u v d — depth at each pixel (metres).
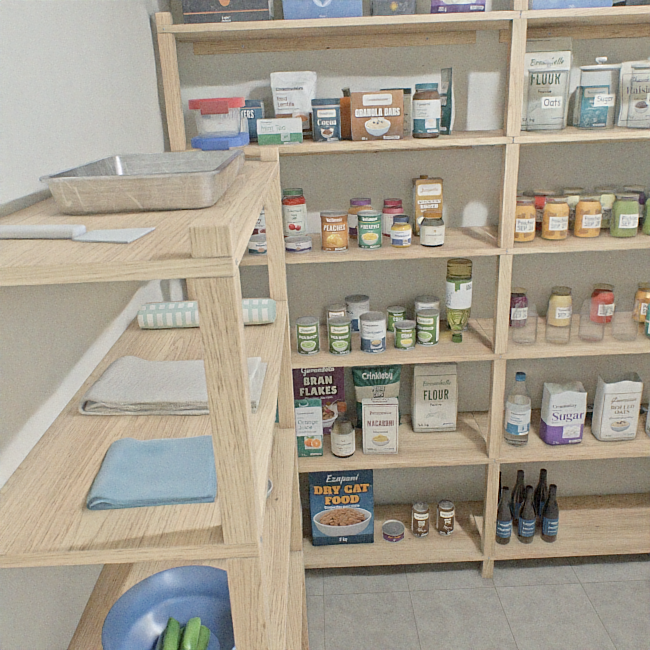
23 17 0.943
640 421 2.343
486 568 2.304
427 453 2.196
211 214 0.805
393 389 2.310
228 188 1.023
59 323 1.025
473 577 2.326
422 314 2.068
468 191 2.184
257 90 2.060
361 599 2.247
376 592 2.276
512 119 1.780
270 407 0.999
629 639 2.041
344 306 2.215
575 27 1.998
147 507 0.767
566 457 2.154
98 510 0.765
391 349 2.090
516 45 1.716
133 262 0.590
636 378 2.200
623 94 2.012
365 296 2.268
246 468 0.665
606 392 2.157
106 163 1.066
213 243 0.584
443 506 2.372
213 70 2.038
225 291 0.600
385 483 2.572
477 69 2.052
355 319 2.227
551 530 2.314
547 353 2.023
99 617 1.055
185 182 0.822
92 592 1.109
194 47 1.995
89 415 0.997
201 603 1.040
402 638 2.081
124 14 1.464
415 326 2.228
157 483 0.803
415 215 2.076
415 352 2.059
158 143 1.734
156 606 1.028
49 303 0.991
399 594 2.262
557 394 2.142
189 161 1.118
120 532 0.725
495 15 1.690
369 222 1.919
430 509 2.550
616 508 2.509
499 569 2.359
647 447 2.176
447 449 2.215
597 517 2.462
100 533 0.724
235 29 1.689
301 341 2.057
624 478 2.587
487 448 2.164
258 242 1.927
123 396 1.005
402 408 2.459
